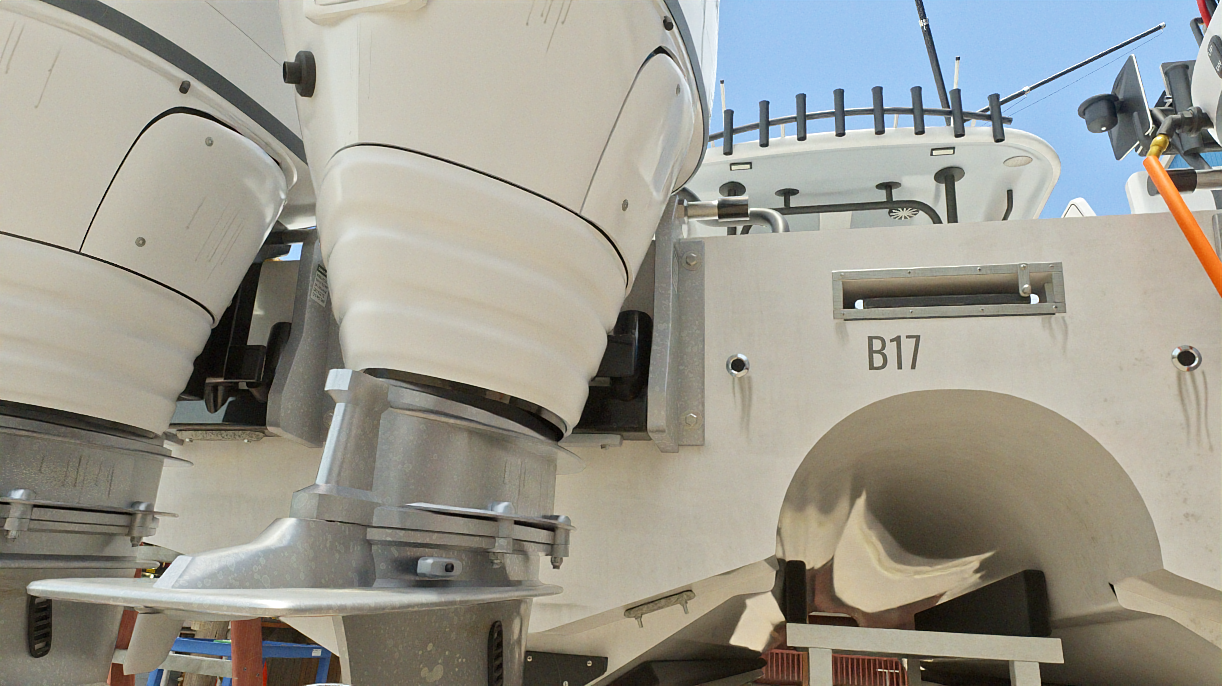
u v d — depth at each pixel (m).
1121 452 1.203
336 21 0.772
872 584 4.348
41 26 0.991
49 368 1.052
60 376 1.066
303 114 0.879
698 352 1.381
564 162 0.851
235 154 1.219
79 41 1.018
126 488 1.241
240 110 1.227
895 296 1.400
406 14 0.756
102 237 1.069
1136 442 1.200
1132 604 1.356
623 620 1.550
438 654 0.829
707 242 1.427
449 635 0.846
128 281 1.114
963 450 1.603
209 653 3.783
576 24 0.834
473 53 0.779
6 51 0.974
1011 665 1.647
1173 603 1.317
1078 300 1.257
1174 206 1.164
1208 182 1.218
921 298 1.318
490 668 0.923
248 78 1.239
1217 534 1.152
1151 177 1.220
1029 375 1.255
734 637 2.510
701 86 1.140
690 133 1.108
